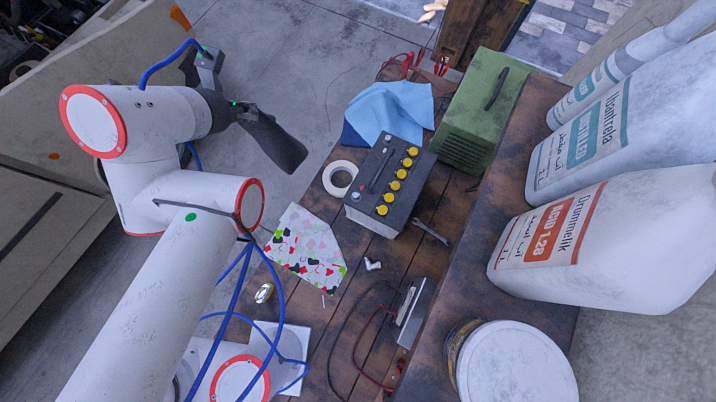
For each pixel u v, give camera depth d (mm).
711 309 211
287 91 2014
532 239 269
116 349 220
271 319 740
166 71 1379
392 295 757
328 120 1930
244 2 2315
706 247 155
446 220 824
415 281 649
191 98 368
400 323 561
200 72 412
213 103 407
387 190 672
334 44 2155
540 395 234
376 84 970
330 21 2234
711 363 197
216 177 337
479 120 693
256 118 483
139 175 315
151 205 324
